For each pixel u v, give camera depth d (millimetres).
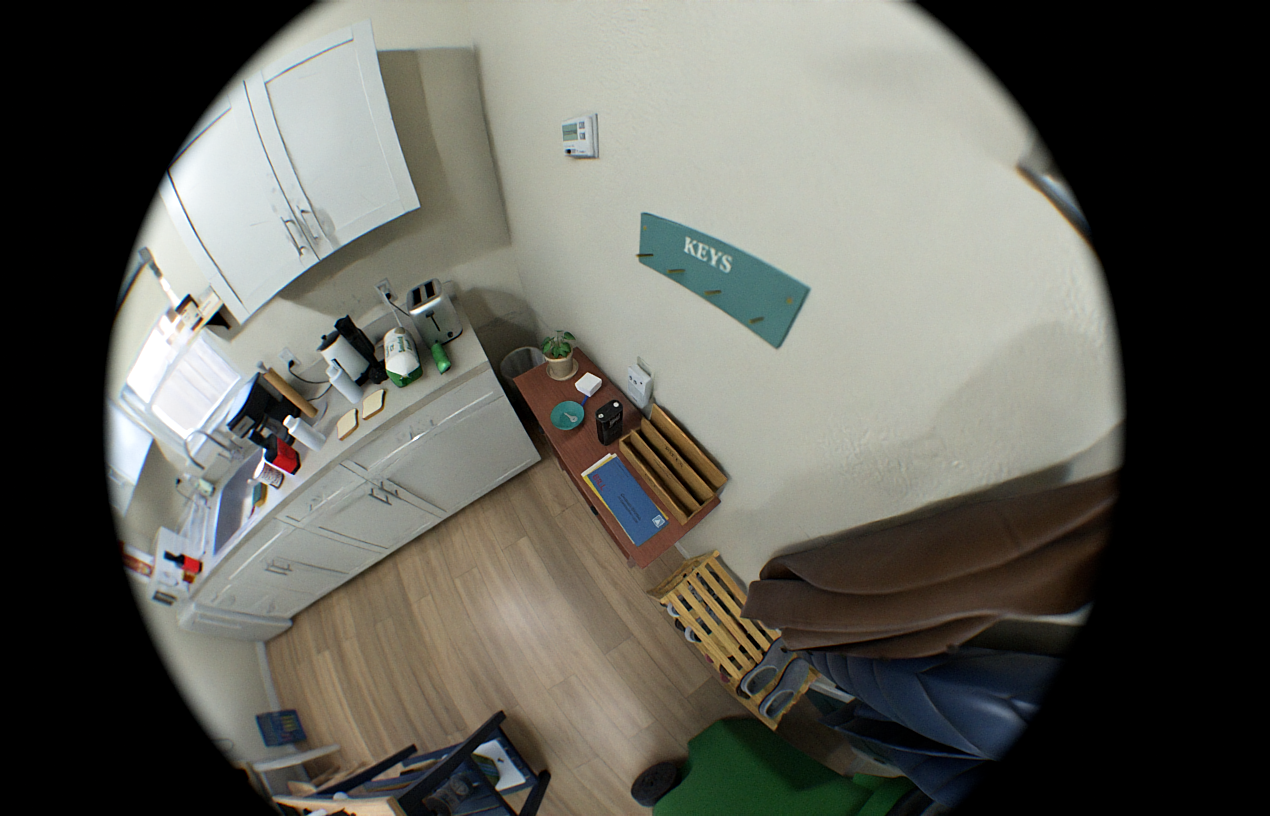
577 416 831
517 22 197
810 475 388
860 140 107
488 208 900
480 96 508
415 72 306
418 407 763
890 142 86
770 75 116
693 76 167
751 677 587
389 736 595
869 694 179
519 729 781
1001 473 106
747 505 601
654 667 993
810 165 163
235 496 548
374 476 796
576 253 665
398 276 853
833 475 344
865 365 235
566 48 220
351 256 654
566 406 841
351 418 693
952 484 169
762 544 617
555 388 903
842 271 207
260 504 477
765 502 533
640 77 208
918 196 97
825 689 576
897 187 109
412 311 731
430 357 861
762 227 256
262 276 318
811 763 332
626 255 506
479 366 829
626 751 736
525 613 1136
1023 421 77
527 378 932
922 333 159
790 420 380
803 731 679
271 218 249
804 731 678
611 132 320
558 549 1332
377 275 784
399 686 803
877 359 218
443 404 843
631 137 302
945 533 135
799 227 218
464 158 678
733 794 330
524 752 706
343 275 675
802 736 662
